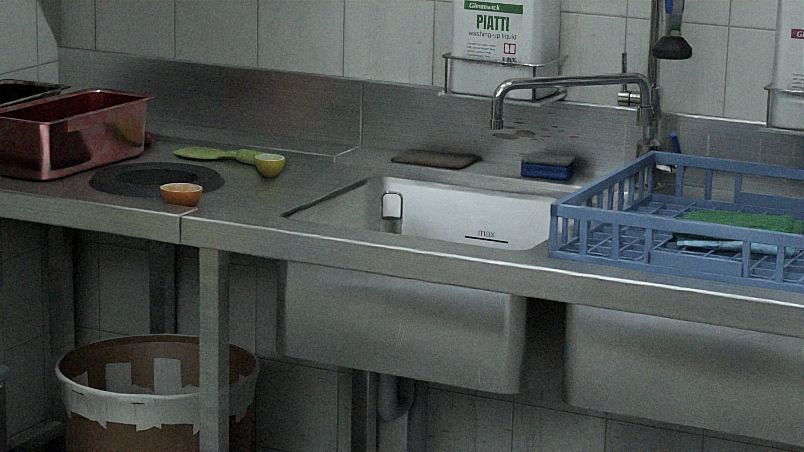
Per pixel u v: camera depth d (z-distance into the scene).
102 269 4.519
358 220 3.921
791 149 3.762
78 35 4.415
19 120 3.786
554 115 3.953
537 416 4.124
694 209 3.684
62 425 4.555
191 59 4.303
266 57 4.223
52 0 4.388
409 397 4.017
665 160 3.730
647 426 4.022
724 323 3.146
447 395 4.204
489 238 3.879
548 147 3.973
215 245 3.524
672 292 3.173
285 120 4.218
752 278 3.195
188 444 3.805
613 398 3.388
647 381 3.355
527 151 3.994
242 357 4.043
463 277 3.327
